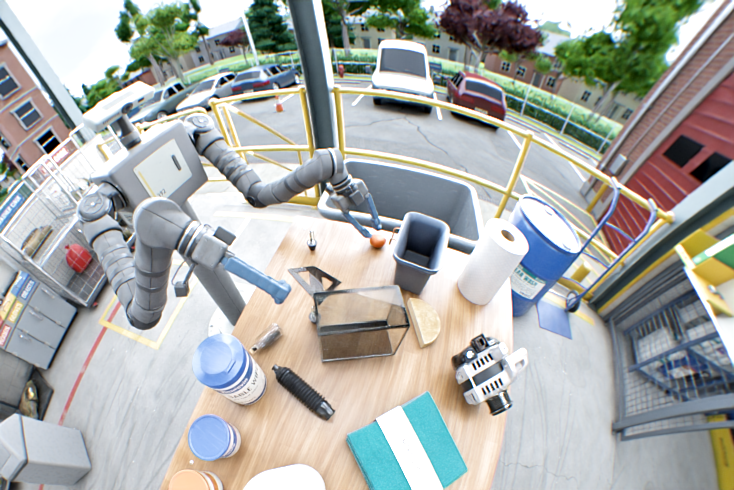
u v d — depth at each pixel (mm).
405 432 490
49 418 1875
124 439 1630
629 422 642
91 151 1757
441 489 428
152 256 407
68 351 2121
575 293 1119
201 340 1795
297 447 587
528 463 1027
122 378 1830
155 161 598
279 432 609
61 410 1870
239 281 1928
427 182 1123
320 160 528
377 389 599
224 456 562
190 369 1726
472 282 575
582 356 1103
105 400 1791
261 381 605
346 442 568
